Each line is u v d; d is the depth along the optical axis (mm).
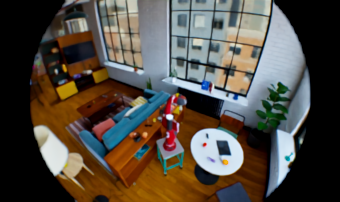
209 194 1745
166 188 1838
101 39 4235
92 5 3650
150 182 1914
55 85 3600
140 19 2983
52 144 790
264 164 2086
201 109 3209
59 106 3569
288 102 2069
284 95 2070
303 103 1521
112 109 3233
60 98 3748
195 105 3265
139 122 2061
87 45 4231
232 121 2161
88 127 2885
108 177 1946
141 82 4128
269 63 1991
